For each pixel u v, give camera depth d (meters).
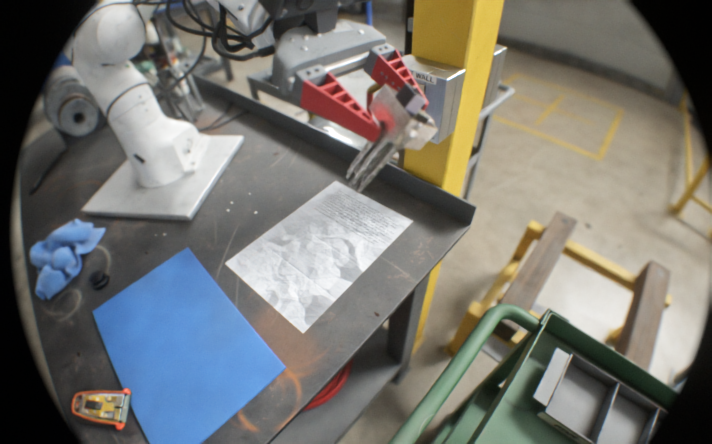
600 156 2.202
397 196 0.655
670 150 2.279
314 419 0.946
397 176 0.652
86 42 0.423
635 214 1.787
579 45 3.295
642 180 2.009
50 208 0.684
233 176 0.724
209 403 0.389
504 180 2.033
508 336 0.912
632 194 1.912
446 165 0.567
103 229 0.621
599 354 0.418
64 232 0.545
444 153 0.552
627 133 2.439
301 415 0.955
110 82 0.534
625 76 3.125
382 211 0.626
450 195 0.580
